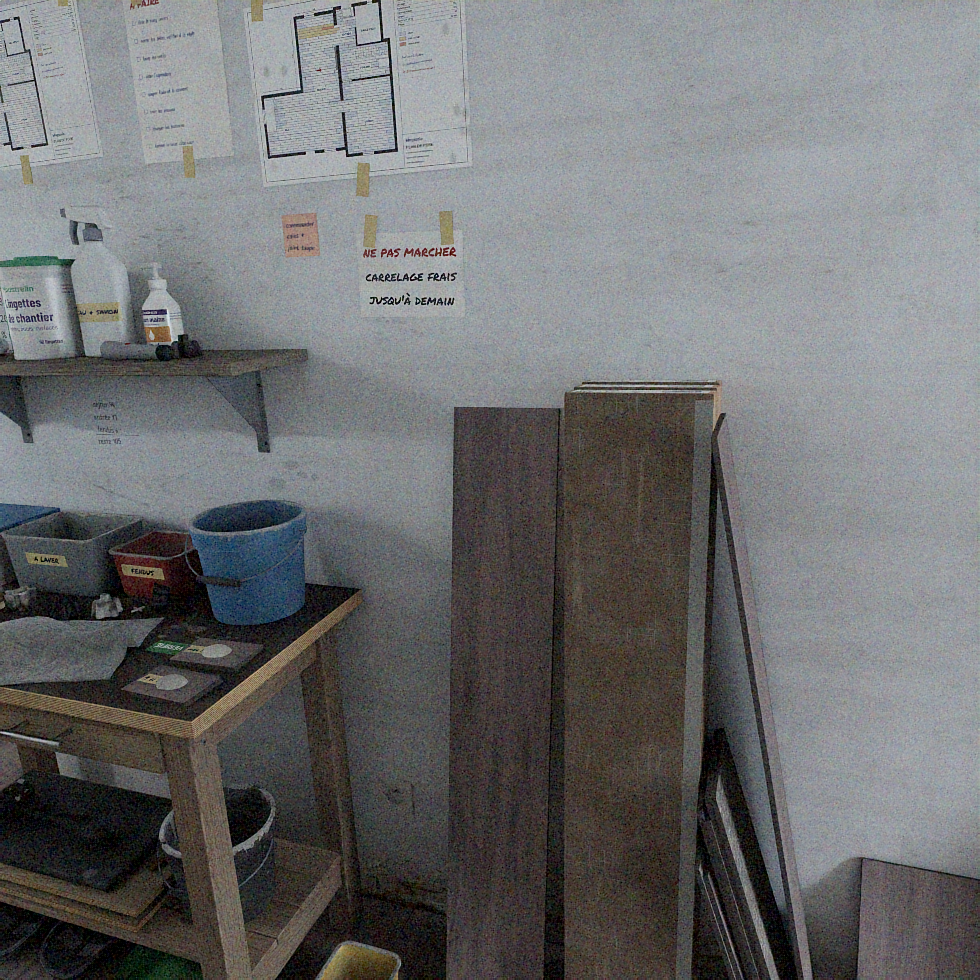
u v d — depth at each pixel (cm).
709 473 114.3
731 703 142.3
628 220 126.1
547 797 144.7
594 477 120.3
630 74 120.4
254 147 144.8
